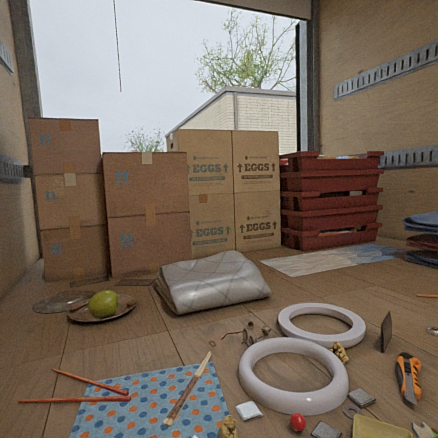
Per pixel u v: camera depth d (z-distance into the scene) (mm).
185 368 722
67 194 1442
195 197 1751
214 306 1037
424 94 1834
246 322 949
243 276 1110
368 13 2158
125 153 1421
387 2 2020
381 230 2187
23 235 1646
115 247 1441
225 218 1831
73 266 1479
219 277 1091
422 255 1490
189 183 1730
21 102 1861
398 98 1989
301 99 2787
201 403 605
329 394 582
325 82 2599
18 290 1340
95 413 592
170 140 1865
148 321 983
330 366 684
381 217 2178
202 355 777
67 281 1439
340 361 682
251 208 1889
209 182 1774
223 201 1817
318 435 517
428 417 558
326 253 1755
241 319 971
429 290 1149
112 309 984
